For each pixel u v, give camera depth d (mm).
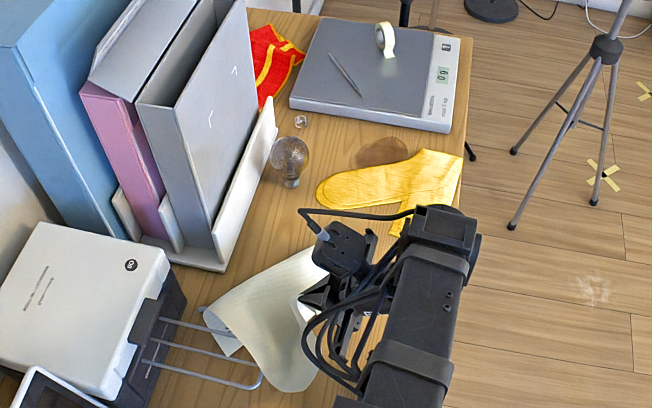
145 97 624
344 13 2449
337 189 921
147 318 635
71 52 618
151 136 649
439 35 1125
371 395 352
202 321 788
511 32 2370
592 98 2121
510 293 1621
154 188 748
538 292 1620
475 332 1550
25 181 747
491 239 1734
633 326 1544
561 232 1746
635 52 2304
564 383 1451
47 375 536
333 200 908
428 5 2487
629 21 2445
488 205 1813
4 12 550
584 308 1584
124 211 785
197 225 792
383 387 357
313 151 977
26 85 559
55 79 599
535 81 2177
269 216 896
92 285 649
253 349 663
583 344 1517
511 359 1499
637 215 1781
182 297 774
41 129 619
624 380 1448
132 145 674
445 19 2423
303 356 689
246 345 663
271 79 1089
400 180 930
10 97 583
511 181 1872
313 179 940
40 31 549
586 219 1775
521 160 1928
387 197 910
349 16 2435
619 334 1531
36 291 644
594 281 1637
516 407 1417
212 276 832
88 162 701
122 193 770
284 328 753
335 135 999
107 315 626
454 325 413
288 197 918
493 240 1732
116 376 604
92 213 756
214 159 754
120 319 623
